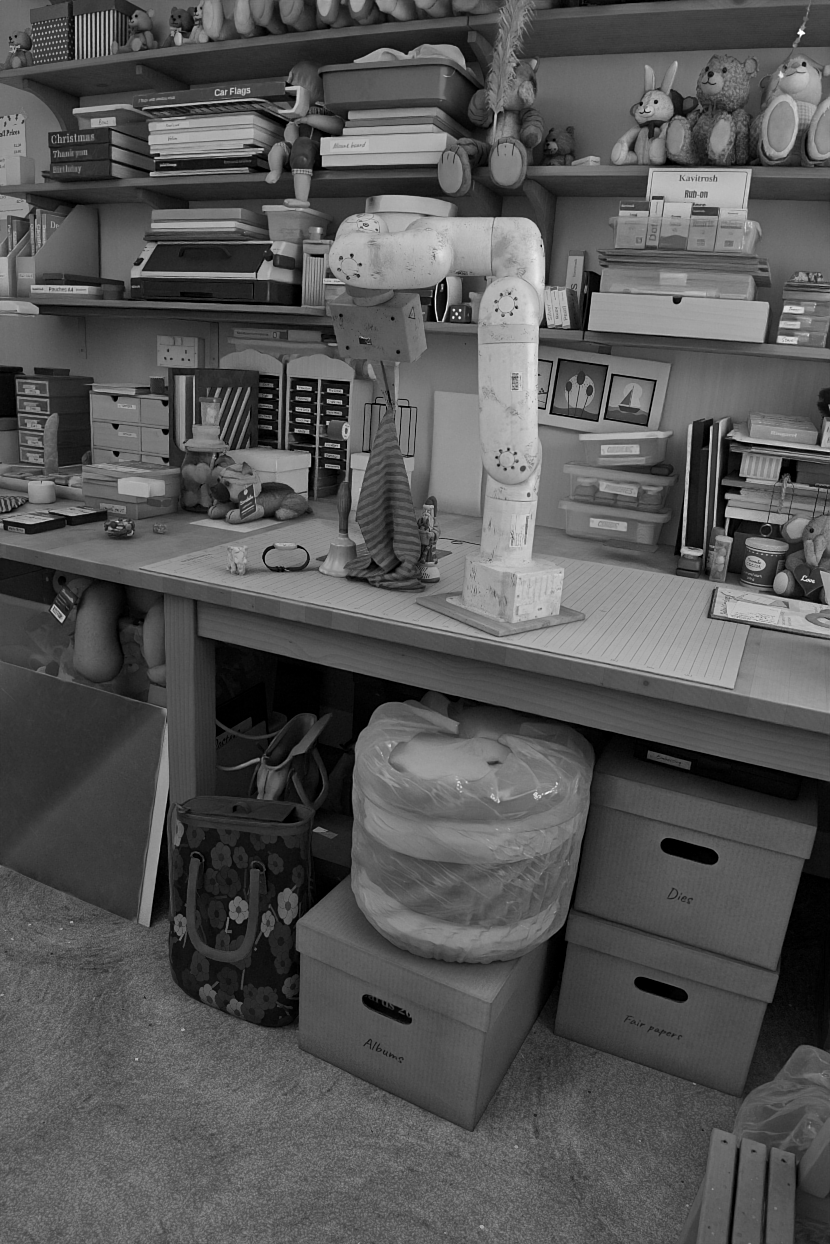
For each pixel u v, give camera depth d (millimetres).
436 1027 1267
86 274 2413
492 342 1108
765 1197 996
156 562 1511
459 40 1762
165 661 1567
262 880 1404
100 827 1740
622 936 1381
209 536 1738
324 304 1973
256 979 1431
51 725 1791
